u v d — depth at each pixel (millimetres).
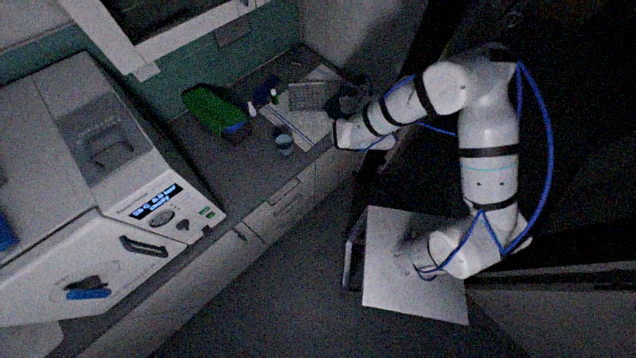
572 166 2002
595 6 2524
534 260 1068
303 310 1561
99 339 823
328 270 1667
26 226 486
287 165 1012
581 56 2597
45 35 668
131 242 610
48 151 567
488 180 505
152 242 674
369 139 713
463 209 1849
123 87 895
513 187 506
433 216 992
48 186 526
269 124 1111
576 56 2598
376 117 620
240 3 669
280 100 1171
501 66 442
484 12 828
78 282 574
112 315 774
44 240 476
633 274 797
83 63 704
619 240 769
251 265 1689
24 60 674
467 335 1487
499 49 438
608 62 2550
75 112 611
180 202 647
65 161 554
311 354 1456
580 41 2707
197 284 1138
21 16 623
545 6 2842
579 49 2648
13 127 601
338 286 1621
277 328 1518
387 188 1935
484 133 472
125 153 553
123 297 765
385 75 1072
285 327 1520
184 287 1048
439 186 1938
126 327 910
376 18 930
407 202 1881
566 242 955
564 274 1006
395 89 549
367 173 1785
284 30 1237
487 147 479
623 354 830
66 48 717
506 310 1223
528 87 2406
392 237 956
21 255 464
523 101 2325
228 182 981
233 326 1527
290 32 1274
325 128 1091
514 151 473
